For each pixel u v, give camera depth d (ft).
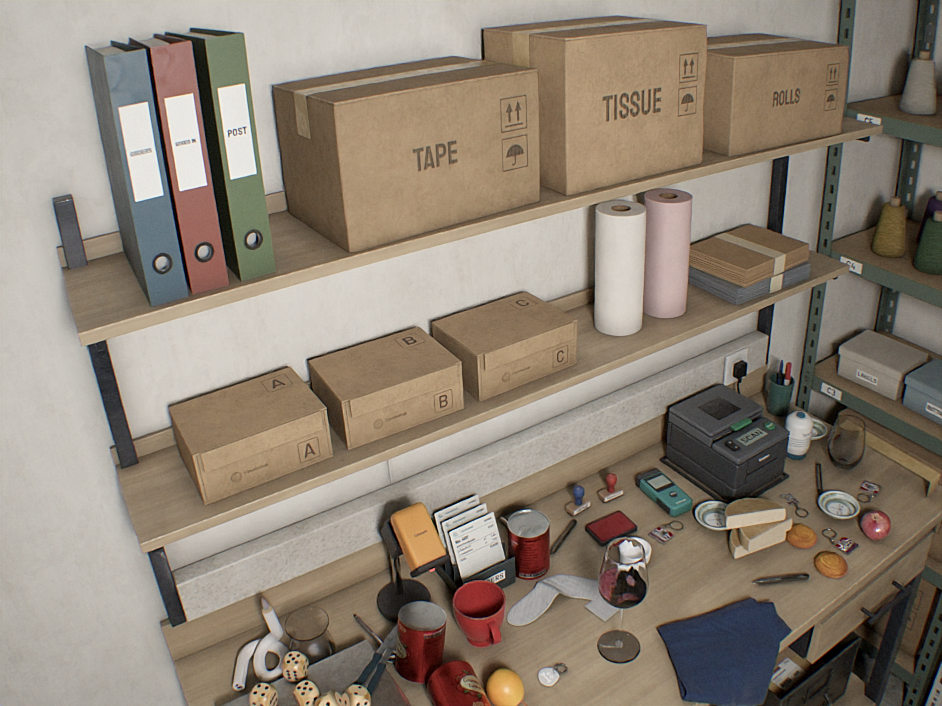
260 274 3.388
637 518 5.805
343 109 3.317
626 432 6.368
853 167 7.080
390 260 4.734
